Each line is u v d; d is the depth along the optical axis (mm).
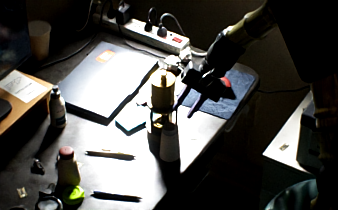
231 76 2639
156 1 3022
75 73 2622
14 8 2327
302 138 2451
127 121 2468
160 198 2262
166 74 2292
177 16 3009
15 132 2455
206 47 3019
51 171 2338
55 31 2822
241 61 2968
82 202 2252
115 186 2295
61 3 2854
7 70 2404
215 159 3297
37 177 2321
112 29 2814
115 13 2814
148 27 2744
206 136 2441
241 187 3293
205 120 2492
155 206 2242
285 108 2983
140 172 2334
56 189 2287
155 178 2317
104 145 2398
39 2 2742
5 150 2400
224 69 2186
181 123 2482
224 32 2163
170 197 2328
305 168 2506
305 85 2875
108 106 2507
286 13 1409
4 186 2296
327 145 1856
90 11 2886
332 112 1851
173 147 2329
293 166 2512
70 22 2859
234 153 3254
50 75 2649
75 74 2619
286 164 2521
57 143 2421
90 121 2490
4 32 2329
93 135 2445
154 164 2357
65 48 2752
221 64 2179
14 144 2418
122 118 2478
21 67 2679
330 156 1846
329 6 1417
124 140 2429
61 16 2882
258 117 3070
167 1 2994
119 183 2303
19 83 2475
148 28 2744
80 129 2464
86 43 2763
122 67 2644
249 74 2646
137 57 2681
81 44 2768
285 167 2530
